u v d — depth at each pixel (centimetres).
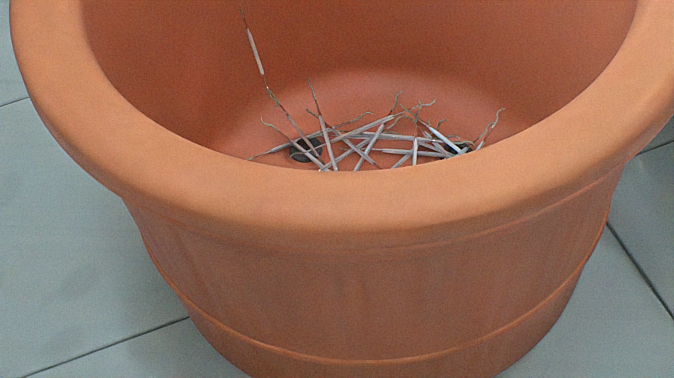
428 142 121.5
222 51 117.6
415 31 122.3
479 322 96.6
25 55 88.5
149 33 107.9
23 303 116.7
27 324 115.2
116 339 113.6
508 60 118.3
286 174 79.9
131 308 115.6
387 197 78.2
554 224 89.2
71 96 85.4
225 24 116.4
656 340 110.1
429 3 119.7
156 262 105.8
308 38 122.5
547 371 108.8
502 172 78.9
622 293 113.3
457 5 118.6
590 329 111.2
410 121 123.3
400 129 122.8
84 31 91.6
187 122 115.8
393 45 123.9
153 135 82.7
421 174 79.2
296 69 124.2
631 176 121.7
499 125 121.7
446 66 123.7
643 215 118.7
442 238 79.2
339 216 77.8
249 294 92.7
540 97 116.3
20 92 134.1
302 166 120.8
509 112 121.2
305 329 95.0
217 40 116.5
